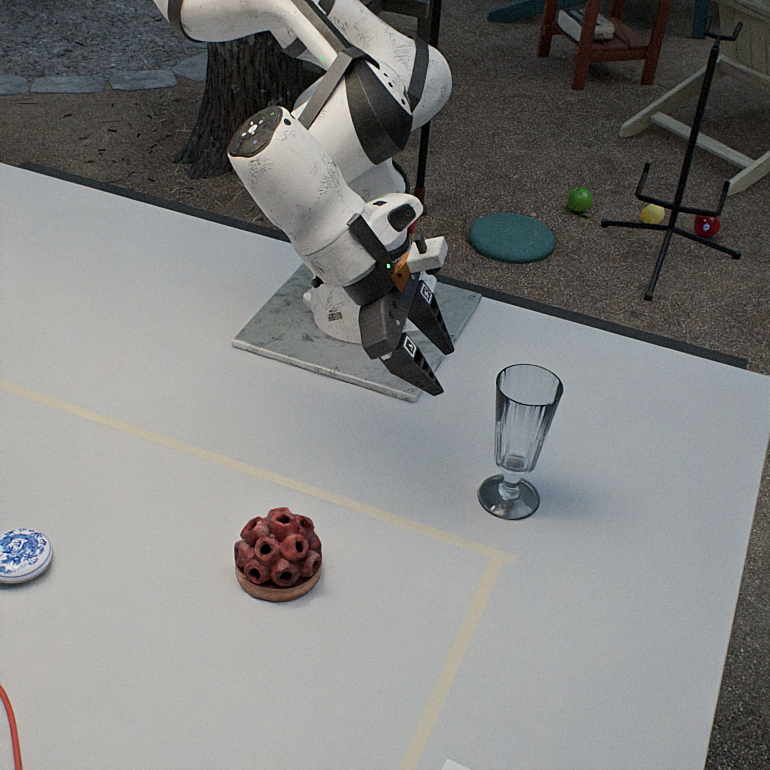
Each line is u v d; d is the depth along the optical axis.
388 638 1.137
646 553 1.258
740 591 2.246
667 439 1.423
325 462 1.345
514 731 1.058
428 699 1.081
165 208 1.817
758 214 3.550
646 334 1.616
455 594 1.191
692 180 3.713
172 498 1.278
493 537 1.262
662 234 3.405
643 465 1.379
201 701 1.062
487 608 1.178
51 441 1.343
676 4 5.158
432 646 1.133
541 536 1.269
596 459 1.382
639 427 1.438
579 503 1.317
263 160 1.036
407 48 1.361
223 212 3.335
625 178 3.692
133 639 1.115
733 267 3.274
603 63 4.506
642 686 1.110
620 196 3.587
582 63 4.197
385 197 1.150
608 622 1.173
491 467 1.357
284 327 1.543
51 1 4.658
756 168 3.645
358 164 1.132
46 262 1.659
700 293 3.146
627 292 3.125
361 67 1.110
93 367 1.464
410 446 1.379
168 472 1.313
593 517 1.299
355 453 1.362
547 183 3.626
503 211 3.455
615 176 3.699
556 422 1.435
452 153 3.757
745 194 3.657
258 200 1.070
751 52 3.897
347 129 1.106
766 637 2.155
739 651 2.123
